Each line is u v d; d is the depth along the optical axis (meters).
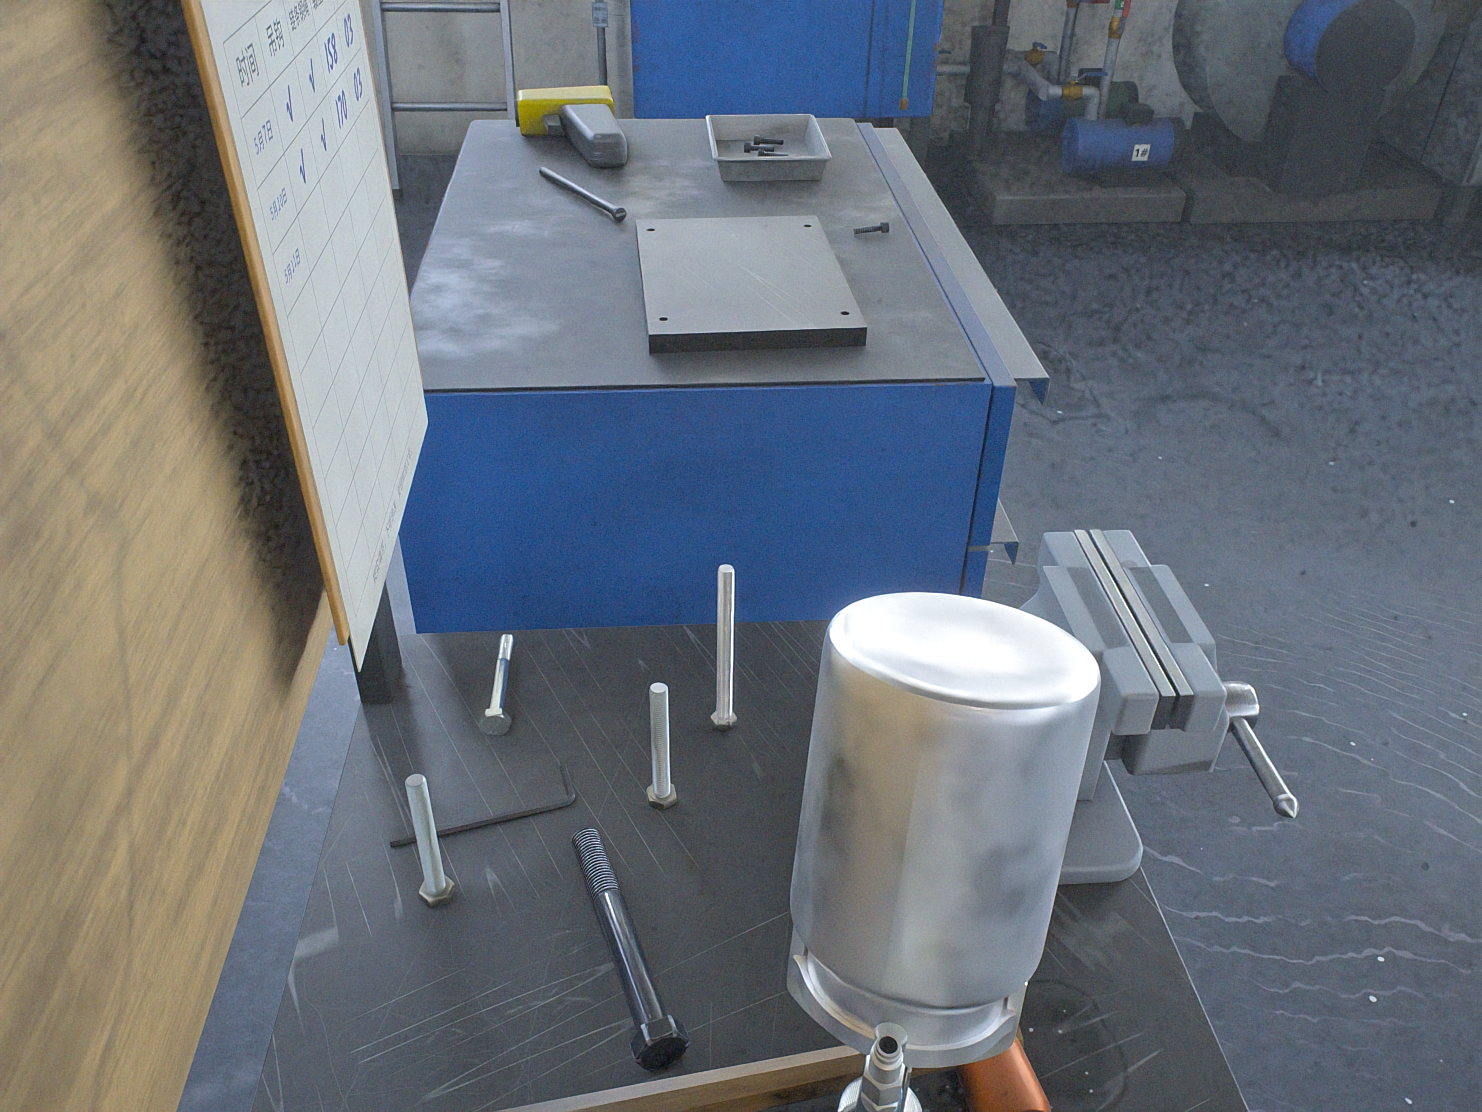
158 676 0.366
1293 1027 1.495
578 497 0.876
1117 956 0.611
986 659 0.415
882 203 1.132
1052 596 0.656
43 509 0.299
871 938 0.413
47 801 0.297
